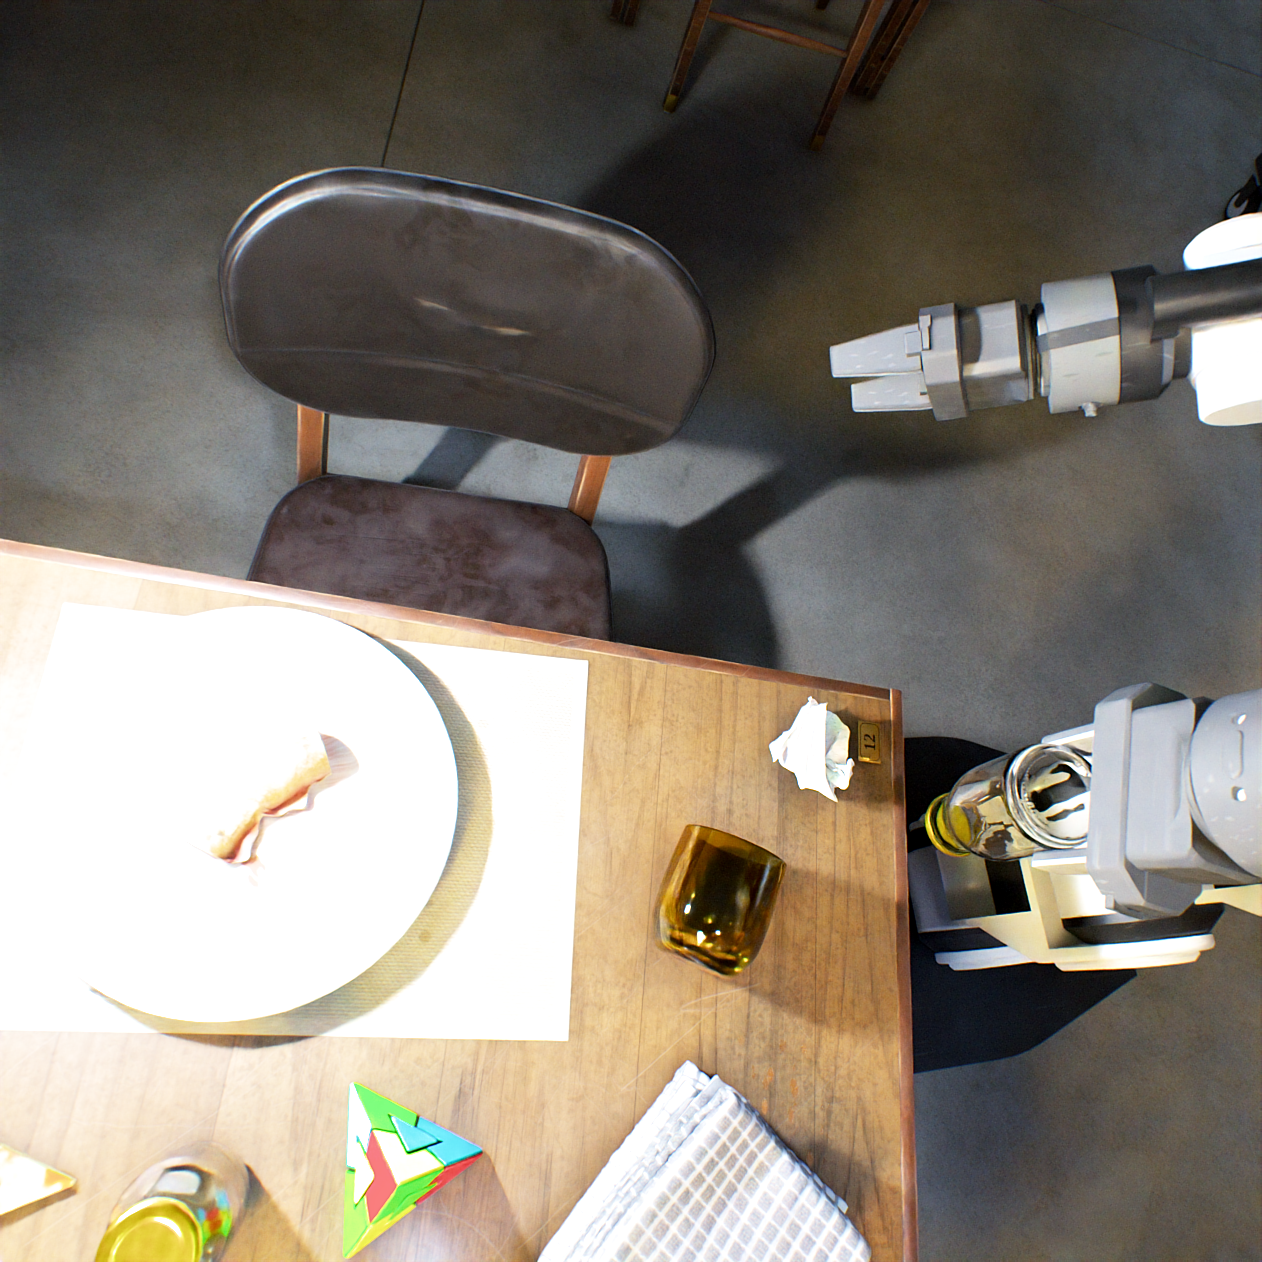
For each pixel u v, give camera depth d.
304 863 0.637
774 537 1.734
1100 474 1.999
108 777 0.625
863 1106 0.681
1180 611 1.919
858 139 2.186
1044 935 0.976
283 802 0.642
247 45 1.833
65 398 1.490
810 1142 0.663
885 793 0.774
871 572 1.761
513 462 1.652
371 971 0.631
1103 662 1.823
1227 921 1.685
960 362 0.633
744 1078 0.667
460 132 1.890
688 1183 0.567
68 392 1.495
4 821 0.608
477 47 1.985
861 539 1.782
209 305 1.612
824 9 2.313
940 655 1.733
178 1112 0.577
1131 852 0.482
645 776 0.728
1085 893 0.906
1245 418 0.628
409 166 1.827
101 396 1.506
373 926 0.625
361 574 1.026
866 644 1.702
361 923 0.626
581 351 0.878
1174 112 2.550
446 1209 0.594
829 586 1.726
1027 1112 1.470
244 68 1.811
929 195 2.179
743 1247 0.571
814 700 0.769
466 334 0.867
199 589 0.693
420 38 1.953
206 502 1.487
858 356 0.661
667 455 1.739
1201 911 0.868
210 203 1.685
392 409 0.943
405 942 0.643
